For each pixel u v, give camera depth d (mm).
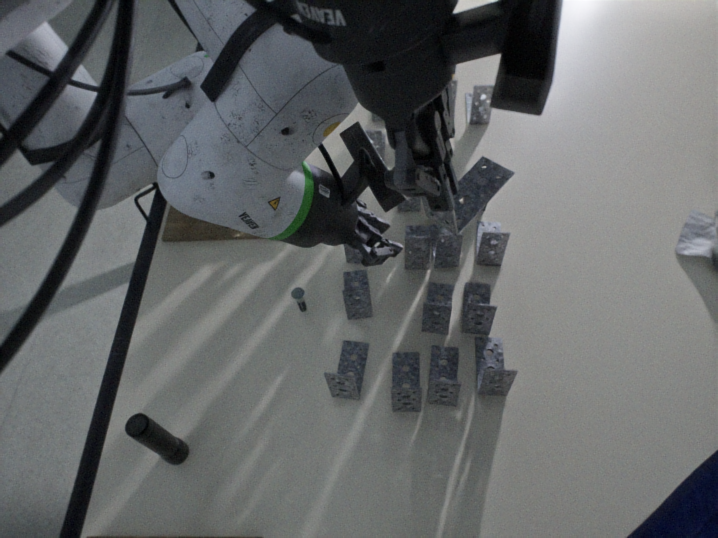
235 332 826
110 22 2603
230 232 918
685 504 657
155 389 784
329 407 753
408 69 331
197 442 738
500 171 534
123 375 798
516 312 816
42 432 1517
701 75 1076
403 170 373
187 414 760
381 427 734
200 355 808
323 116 471
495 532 658
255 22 444
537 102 292
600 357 770
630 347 775
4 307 1751
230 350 810
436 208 458
